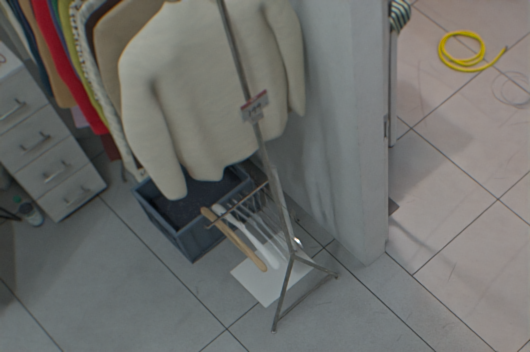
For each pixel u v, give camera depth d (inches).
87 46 70.24
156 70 63.90
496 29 141.30
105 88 72.73
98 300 119.26
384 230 115.16
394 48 107.04
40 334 116.98
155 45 62.46
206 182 120.15
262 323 117.39
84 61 73.18
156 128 69.57
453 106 134.10
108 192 127.43
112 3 66.43
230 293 119.54
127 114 66.64
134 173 120.96
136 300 119.20
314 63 81.83
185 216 117.62
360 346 115.68
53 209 119.72
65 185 117.89
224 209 106.45
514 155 129.73
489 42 140.03
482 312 117.80
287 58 75.97
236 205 98.33
